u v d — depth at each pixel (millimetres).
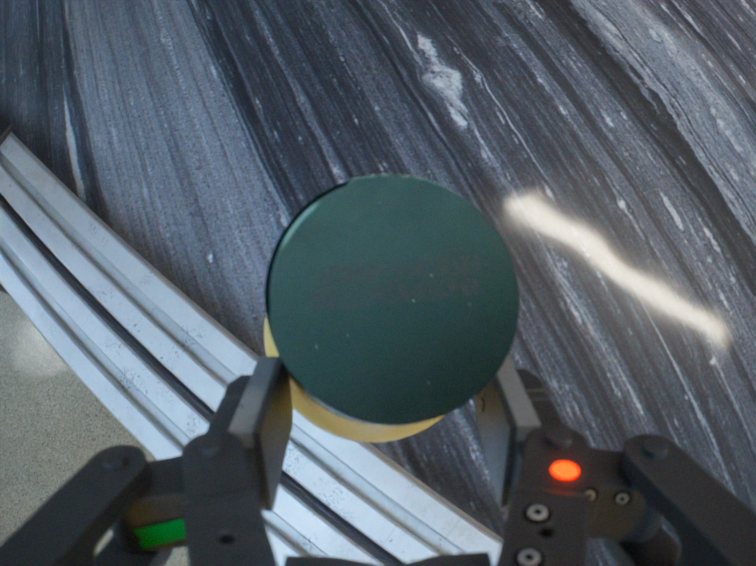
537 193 371
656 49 402
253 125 409
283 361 112
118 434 1227
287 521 281
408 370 114
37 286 348
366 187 123
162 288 330
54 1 495
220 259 377
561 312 344
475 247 122
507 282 121
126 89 436
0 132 382
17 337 1332
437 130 393
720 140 372
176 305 326
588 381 329
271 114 410
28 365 1303
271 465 115
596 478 94
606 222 360
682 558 75
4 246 362
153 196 398
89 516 78
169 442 300
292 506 284
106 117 429
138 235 389
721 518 73
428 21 427
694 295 339
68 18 481
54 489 1193
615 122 383
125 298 330
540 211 367
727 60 395
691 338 330
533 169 377
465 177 379
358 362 113
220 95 422
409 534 275
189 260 379
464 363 115
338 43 427
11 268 347
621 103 388
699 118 379
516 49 411
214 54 437
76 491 83
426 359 115
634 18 414
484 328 118
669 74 394
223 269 374
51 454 1223
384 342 115
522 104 394
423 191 125
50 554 68
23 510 1180
